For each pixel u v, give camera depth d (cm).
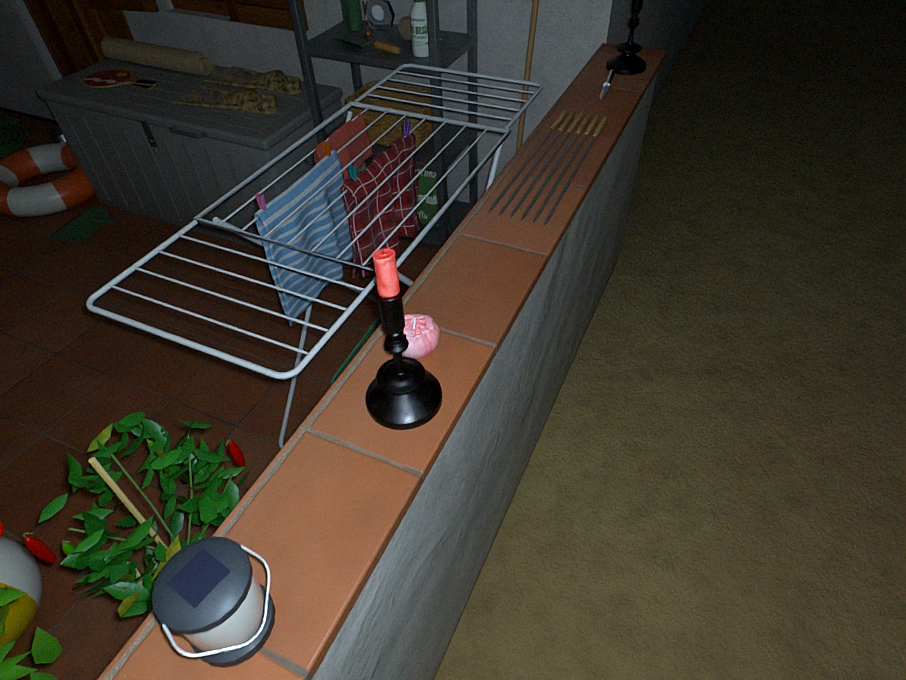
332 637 75.7
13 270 279.4
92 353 239.1
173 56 279.0
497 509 168.7
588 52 220.4
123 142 275.8
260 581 79.6
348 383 103.9
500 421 139.0
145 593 99.8
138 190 296.0
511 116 250.0
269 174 247.9
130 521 119.8
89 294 265.5
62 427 213.2
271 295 261.4
